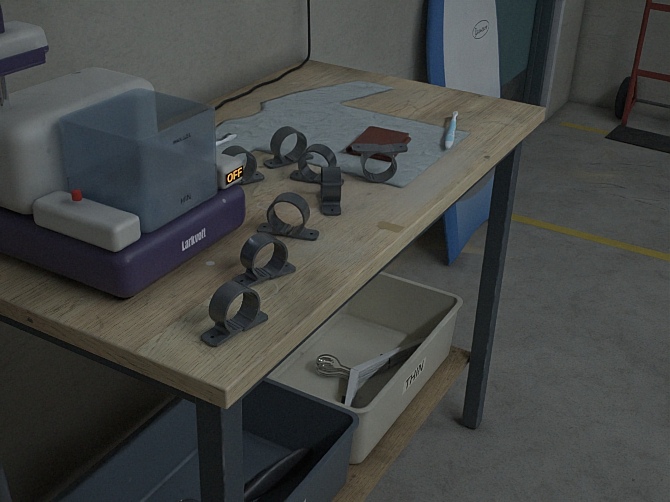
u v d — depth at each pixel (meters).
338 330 2.123
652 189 3.447
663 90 4.136
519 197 3.334
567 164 3.643
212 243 1.174
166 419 1.619
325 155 1.364
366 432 1.681
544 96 4.026
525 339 2.483
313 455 1.708
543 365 2.375
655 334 2.530
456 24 2.588
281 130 1.440
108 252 1.031
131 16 1.477
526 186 3.428
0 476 1.103
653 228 3.141
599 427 2.153
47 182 1.079
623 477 2.000
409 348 2.012
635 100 4.107
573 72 4.317
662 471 2.022
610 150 3.801
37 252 1.090
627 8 4.067
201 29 1.653
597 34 4.184
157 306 1.060
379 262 1.203
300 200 1.216
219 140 1.539
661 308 2.658
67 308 1.049
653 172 3.600
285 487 1.649
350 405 1.817
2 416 1.463
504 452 2.060
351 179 1.416
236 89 1.797
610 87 4.256
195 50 1.654
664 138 3.940
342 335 2.105
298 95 1.771
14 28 1.048
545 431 2.132
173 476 1.664
